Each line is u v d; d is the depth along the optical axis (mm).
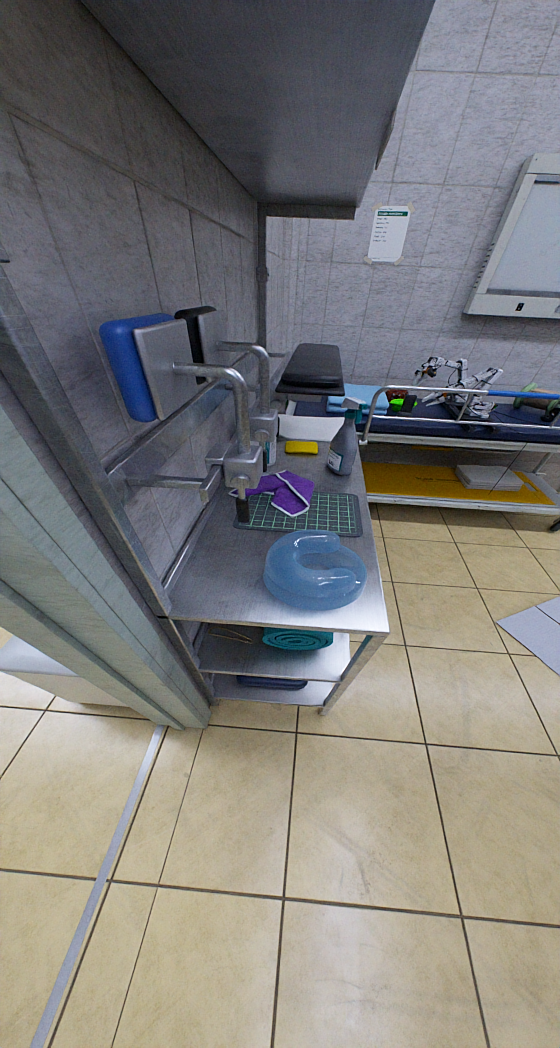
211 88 378
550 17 1048
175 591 609
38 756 1023
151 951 736
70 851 858
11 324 216
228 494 893
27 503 269
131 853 860
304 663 842
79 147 293
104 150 321
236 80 361
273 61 327
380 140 489
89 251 318
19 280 251
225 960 731
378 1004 694
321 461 1084
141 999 687
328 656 860
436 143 1264
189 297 560
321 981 714
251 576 648
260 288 1058
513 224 1369
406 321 1736
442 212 1409
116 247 357
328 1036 662
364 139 488
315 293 1669
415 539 1995
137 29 294
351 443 928
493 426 1514
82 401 335
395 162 1310
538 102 1174
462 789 1000
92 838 880
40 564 307
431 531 2067
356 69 332
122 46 316
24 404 259
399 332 1780
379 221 1444
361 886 829
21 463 259
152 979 707
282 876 838
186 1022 668
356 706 1185
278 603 596
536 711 1201
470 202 1380
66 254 292
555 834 925
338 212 912
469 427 1502
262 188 770
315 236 1499
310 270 1598
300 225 1470
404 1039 663
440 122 1224
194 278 570
